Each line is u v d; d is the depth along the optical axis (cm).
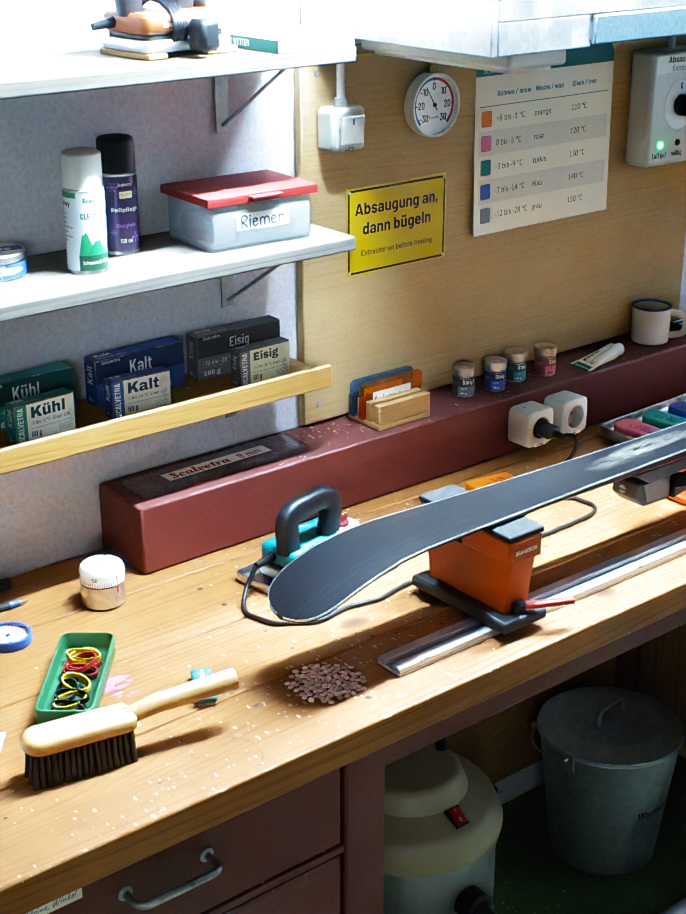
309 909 186.3
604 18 196.9
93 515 217.6
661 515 230.1
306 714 177.0
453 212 242.9
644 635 217.1
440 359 251.0
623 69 258.7
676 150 265.9
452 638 193.3
